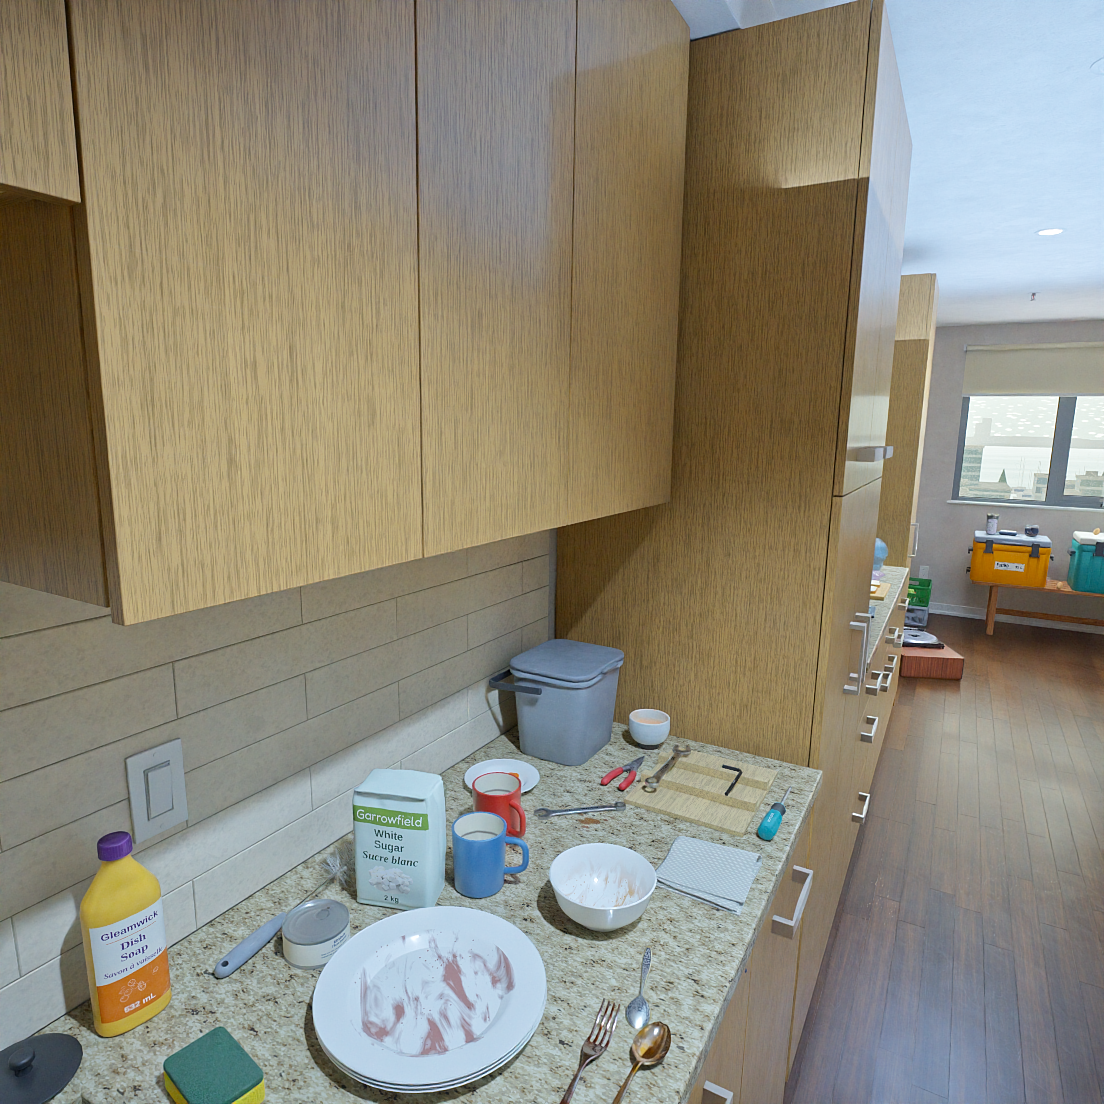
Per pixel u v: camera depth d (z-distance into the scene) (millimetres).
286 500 656
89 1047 774
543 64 942
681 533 1568
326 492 696
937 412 6170
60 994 810
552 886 975
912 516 3685
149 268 525
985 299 4800
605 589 1683
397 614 1251
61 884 800
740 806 1279
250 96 580
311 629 1083
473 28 812
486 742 1543
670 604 1606
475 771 1391
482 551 1455
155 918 804
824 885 1859
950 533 6260
